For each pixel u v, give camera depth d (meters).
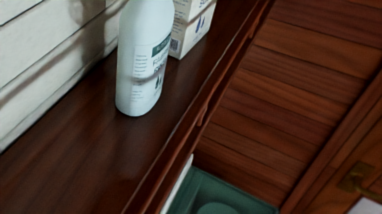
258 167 1.243
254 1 0.738
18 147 0.428
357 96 0.923
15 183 0.392
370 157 1.008
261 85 1.043
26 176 0.399
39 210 0.370
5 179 0.395
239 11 0.704
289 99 1.024
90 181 0.398
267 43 0.958
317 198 1.191
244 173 1.297
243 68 1.040
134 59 0.406
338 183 1.113
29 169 0.406
